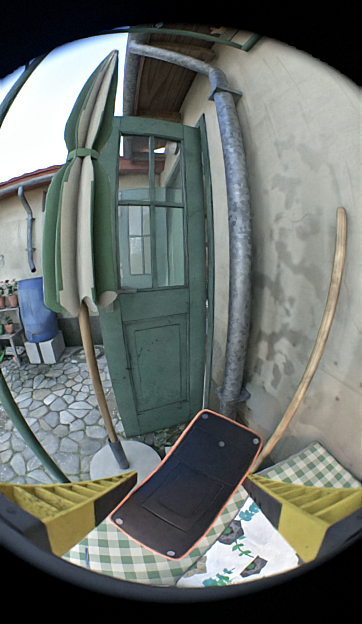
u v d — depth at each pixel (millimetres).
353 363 280
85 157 409
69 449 953
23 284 1778
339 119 137
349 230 259
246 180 497
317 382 383
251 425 694
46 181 1684
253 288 661
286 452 458
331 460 237
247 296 597
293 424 453
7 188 1404
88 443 1041
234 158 471
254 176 523
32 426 1068
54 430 1091
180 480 101
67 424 1188
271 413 568
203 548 127
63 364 2094
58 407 1355
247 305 606
